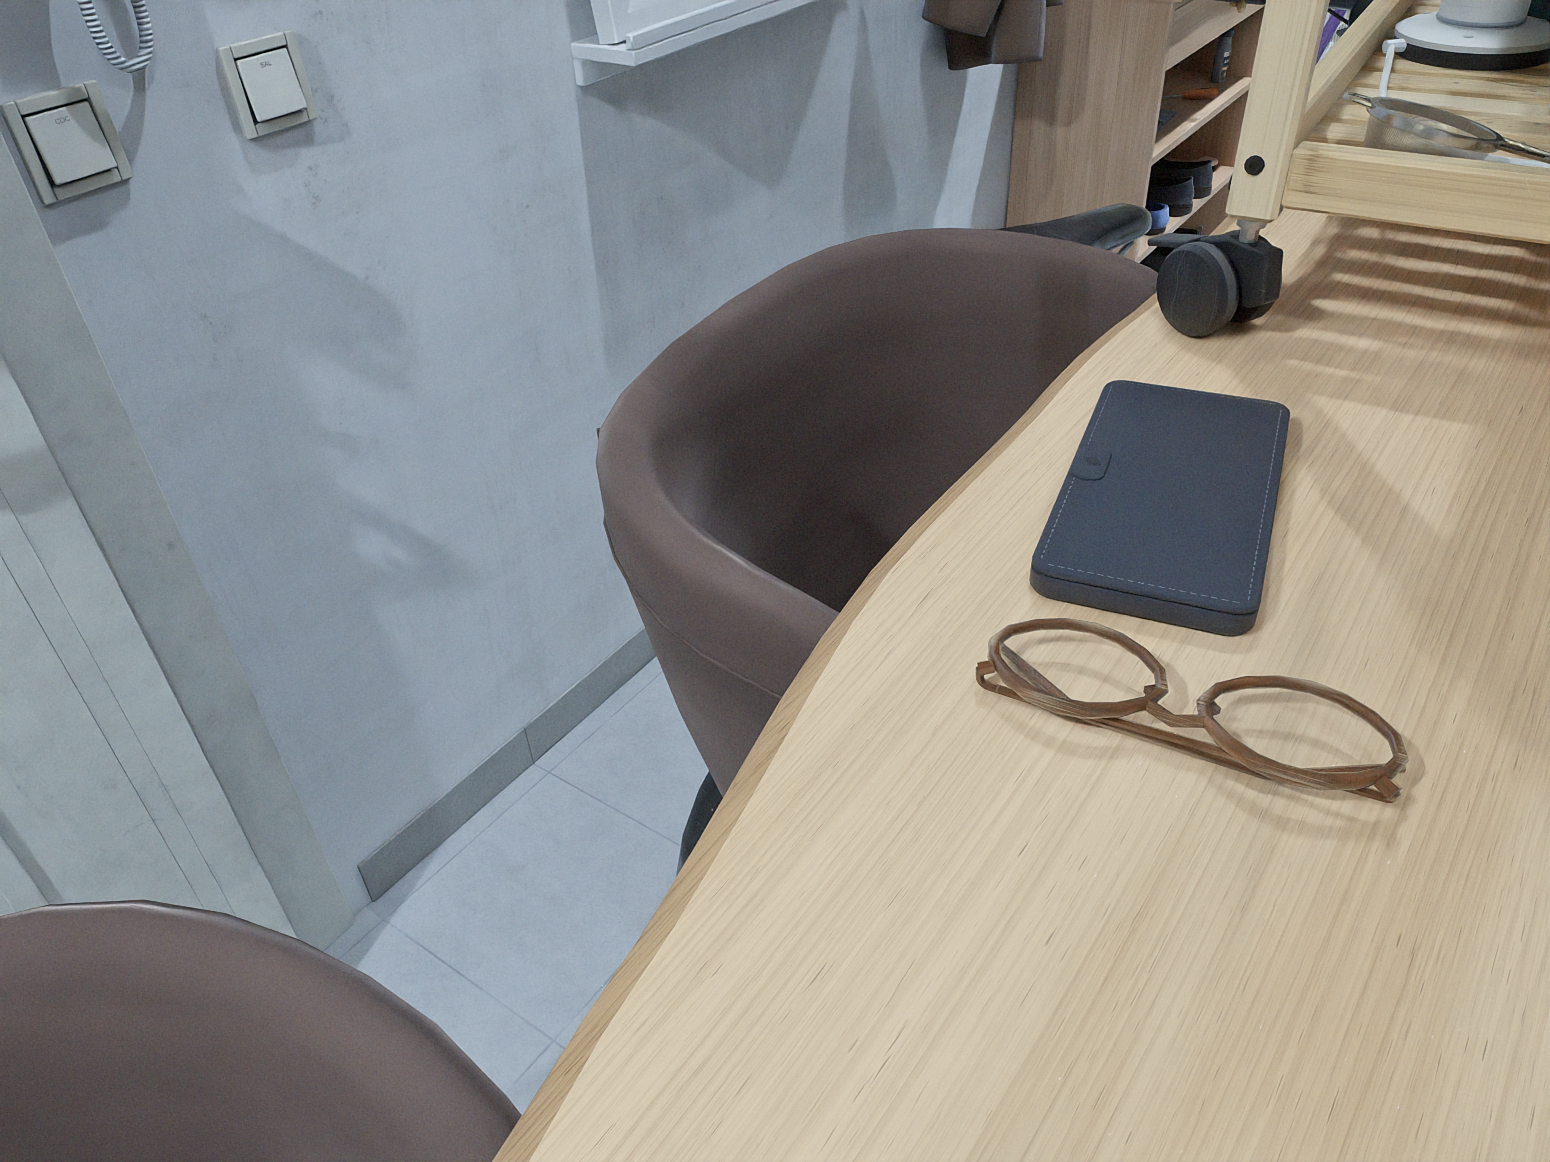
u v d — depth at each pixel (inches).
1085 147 95.73
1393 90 25.88
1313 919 12.36
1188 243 22.77
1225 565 16.45
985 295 32.93
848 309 31.71
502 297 57.65
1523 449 19.44
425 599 60.05
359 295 50.79
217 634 49.92
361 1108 13.79
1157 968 11.99
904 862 13.25
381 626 58.15
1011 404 34.32
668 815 67.99
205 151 43.25
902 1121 10.85
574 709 73.57
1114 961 12.08
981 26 78.93
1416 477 18.94
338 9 45.72
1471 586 16.65
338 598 55.32
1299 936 12.21
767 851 13.48
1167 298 23.34
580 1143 10.84
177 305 44.27
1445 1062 11.03
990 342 33.50
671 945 12.52
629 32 55.12
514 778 70.78
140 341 43.56
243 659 52.00
